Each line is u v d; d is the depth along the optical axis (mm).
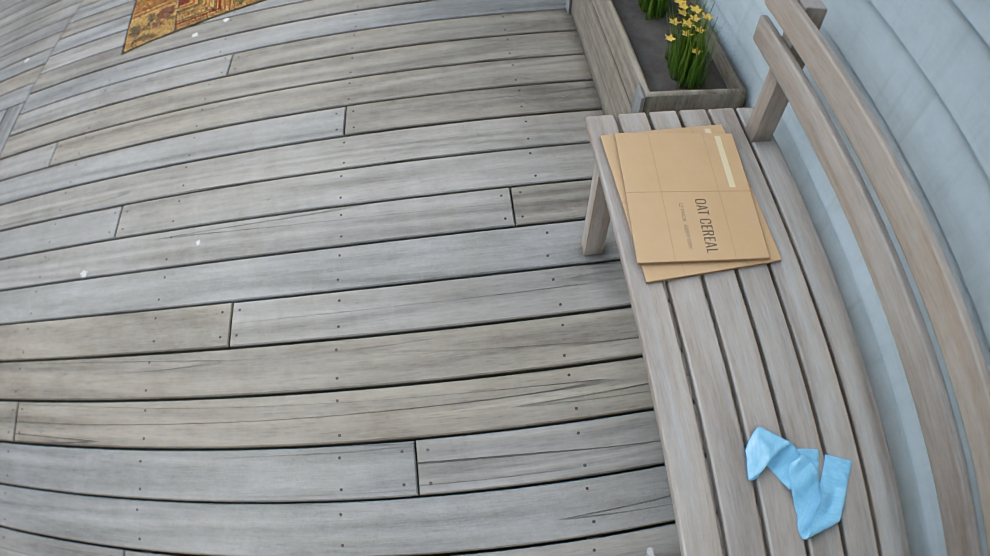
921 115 803
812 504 856
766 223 1139
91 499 1285
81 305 1603
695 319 1048
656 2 1672
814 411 952
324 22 2243
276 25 2270
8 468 1307
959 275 758
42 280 1657
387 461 1367
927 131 794
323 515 1297
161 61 2206
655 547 1237
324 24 2236
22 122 2108
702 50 1430
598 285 1595
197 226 1752
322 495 1323
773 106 1162
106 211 1794
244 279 1636
